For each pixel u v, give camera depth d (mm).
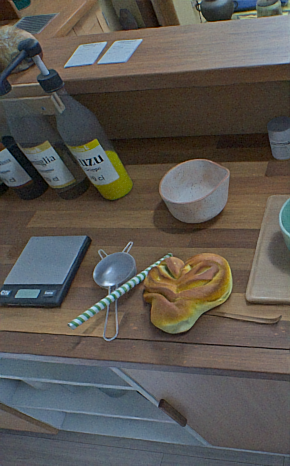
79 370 936
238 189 802
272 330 610
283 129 784
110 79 710
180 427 1365
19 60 598
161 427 1374
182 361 601
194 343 618
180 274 635
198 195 785
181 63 696
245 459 1382
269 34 713
